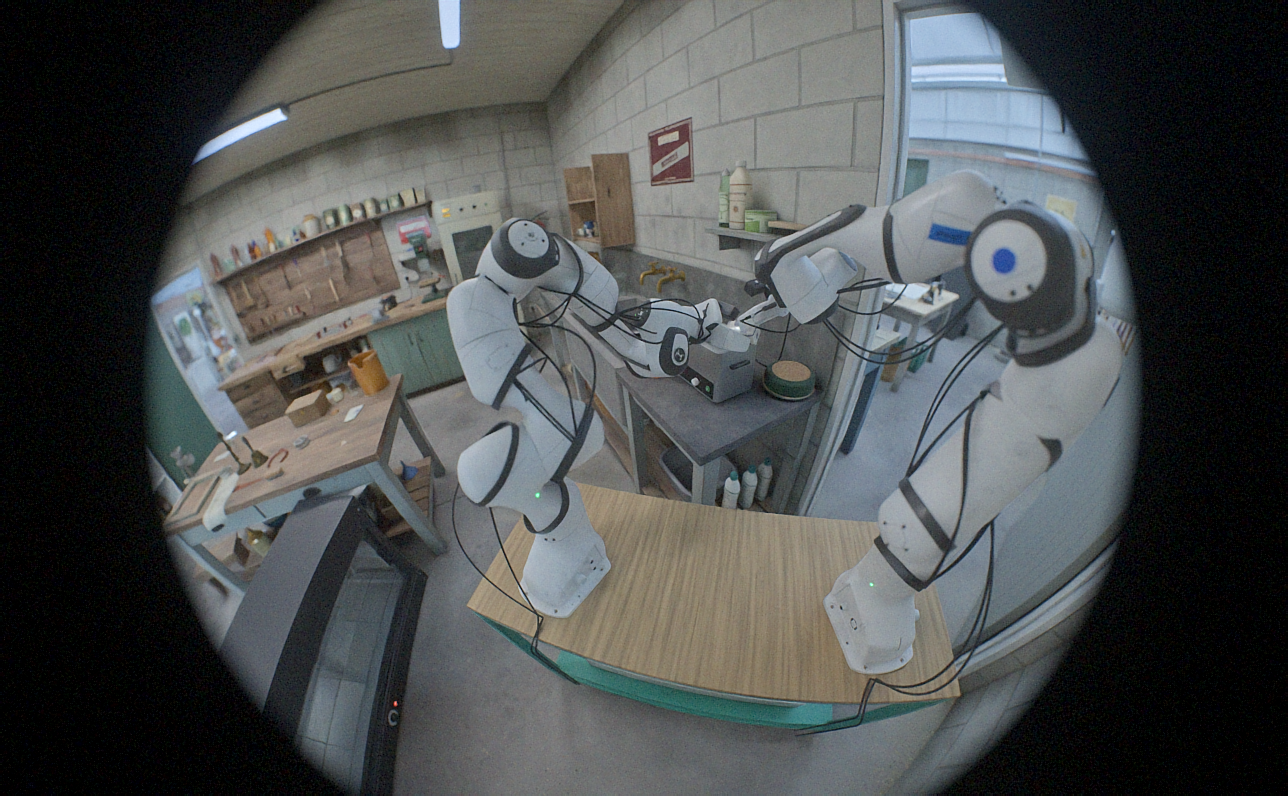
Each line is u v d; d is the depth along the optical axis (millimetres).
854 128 671
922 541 287
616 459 2084
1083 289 146
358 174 2219
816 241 433
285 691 424
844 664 427
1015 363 221
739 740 787
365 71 1184
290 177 1859
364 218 2315
